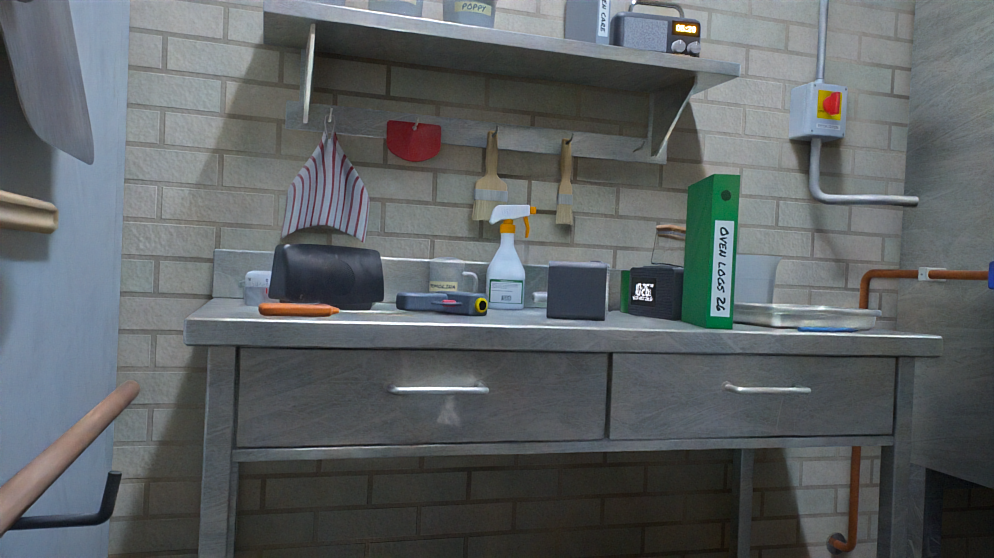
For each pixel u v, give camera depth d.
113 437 1.529
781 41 1.953
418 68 1.686
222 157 1.574
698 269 1.349
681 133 1.878
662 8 1.854
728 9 1.906
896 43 2.056
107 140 1.346
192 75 1.553
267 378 1.095
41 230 0.816
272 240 1.606
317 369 1.114
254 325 1.056
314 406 1.115
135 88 1.524
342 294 1.266
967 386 1.733
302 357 1.108
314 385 1.114
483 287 1.711
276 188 1.606
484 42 1.503
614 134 1.826
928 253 1.846
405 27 1.455
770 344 1.299
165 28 1.537
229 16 1.571
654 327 1.260
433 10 1.692
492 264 1.605
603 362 1.246
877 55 2.039
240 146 1.583
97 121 1.264
